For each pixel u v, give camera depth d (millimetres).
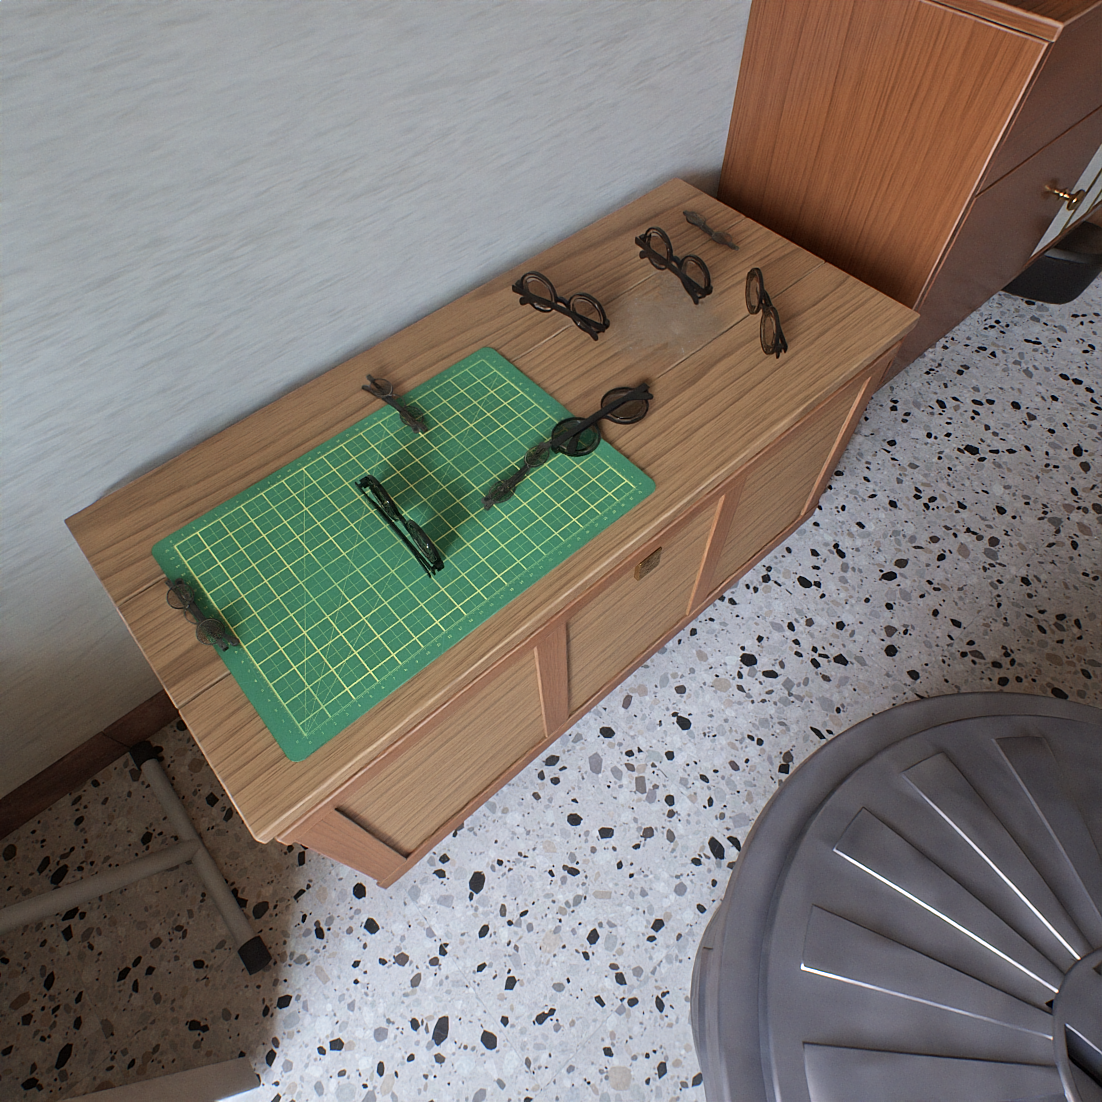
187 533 723
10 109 535
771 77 1004
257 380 839
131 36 555
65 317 654
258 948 938
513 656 703
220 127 638
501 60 783
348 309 861
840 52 913
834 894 465
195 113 618
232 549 711
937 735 525
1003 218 1050
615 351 855
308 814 618
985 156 855
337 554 705
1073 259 1505
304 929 974
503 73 795
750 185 1138
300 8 620
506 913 979
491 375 834
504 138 853
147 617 675
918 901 452
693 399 810
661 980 932
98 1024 921
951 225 933
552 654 784
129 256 657
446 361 853
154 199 640
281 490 750
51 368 674
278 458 777
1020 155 921
